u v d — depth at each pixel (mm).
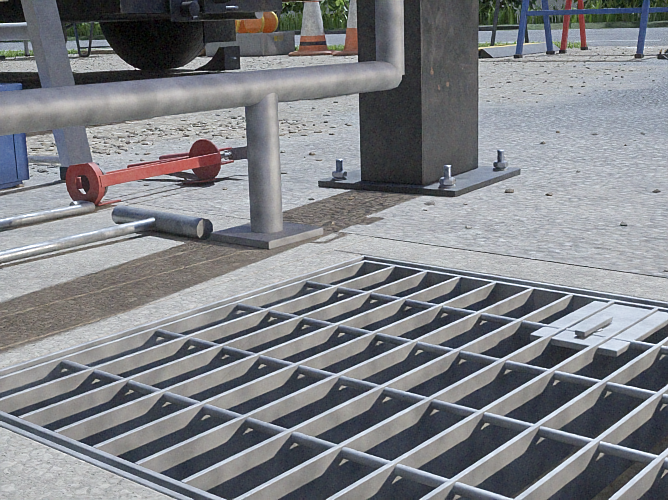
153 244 986
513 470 514
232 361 689
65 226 1090
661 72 3540
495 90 2901
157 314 746
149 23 5032
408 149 1239
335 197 1218
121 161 1607
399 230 1016
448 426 591
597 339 673
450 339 710
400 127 1239
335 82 1030
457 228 1017
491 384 624
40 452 508
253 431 561
